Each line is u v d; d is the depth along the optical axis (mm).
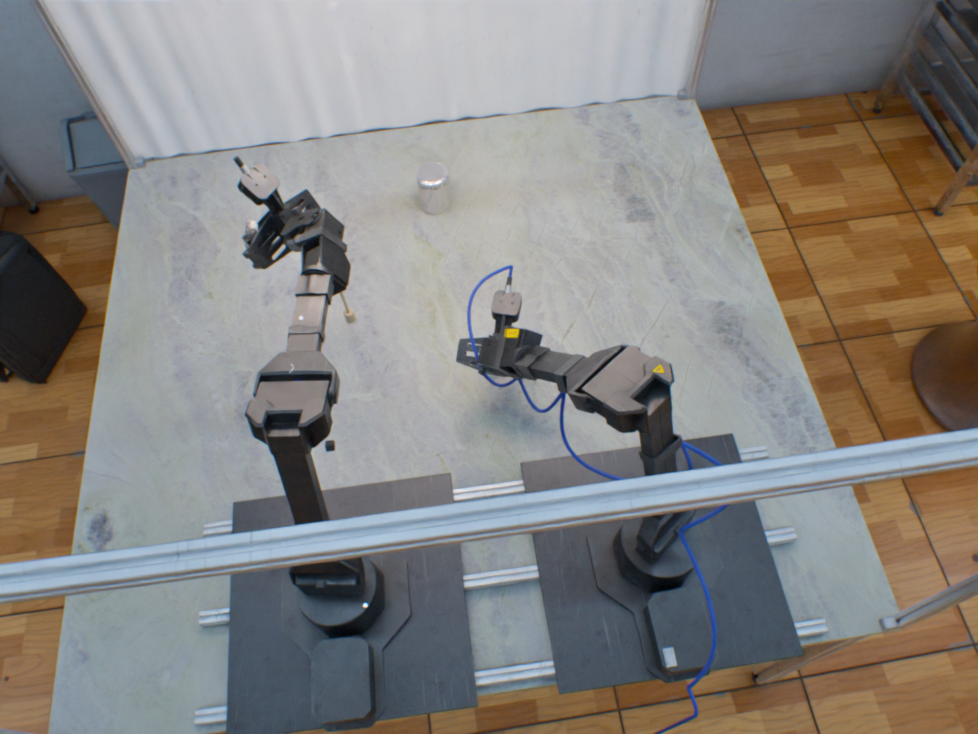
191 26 1481
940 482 2011
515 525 460
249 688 1132
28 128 2399
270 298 1535
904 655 1793
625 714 1755
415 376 1429
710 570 1187
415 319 1495
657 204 1622
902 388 2159
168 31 1485
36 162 2520
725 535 1224
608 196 1639
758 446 1329
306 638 1158
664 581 1127
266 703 1120
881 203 2514
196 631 1204
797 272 2382
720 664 1124
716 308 1480
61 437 2184
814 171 2598
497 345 1138
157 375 1452
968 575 1882
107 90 1582
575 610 1173
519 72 1683
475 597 1215
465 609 1180
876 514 1974
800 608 1185
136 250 1615
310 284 1025
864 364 2204
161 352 1479
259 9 1469
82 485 1340
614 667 1128
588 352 1441
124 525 1299
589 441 1347
